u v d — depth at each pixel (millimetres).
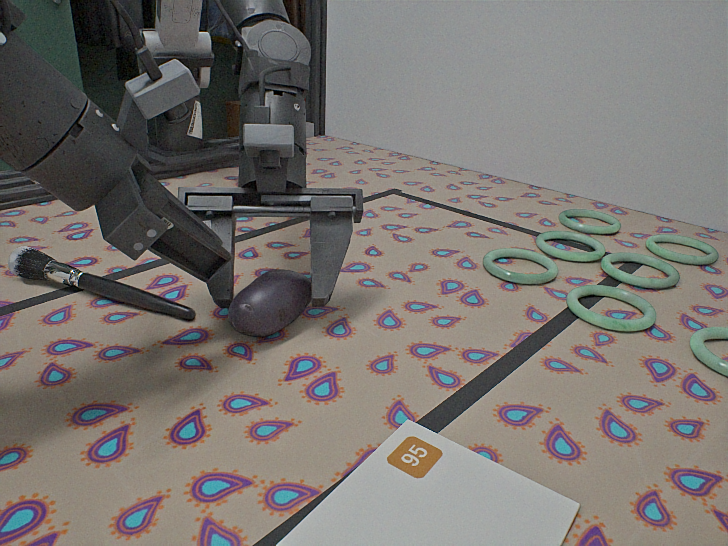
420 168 944
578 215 745
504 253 601
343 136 1124
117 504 286
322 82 1105
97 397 363
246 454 323
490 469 317
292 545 265
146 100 317
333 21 1055
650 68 723
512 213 748
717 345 460
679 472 326
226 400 366
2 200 667
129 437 331
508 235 671
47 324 440
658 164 750
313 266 440
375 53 1011
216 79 2306
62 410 349
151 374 388
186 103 825
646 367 425
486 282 549
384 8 970
